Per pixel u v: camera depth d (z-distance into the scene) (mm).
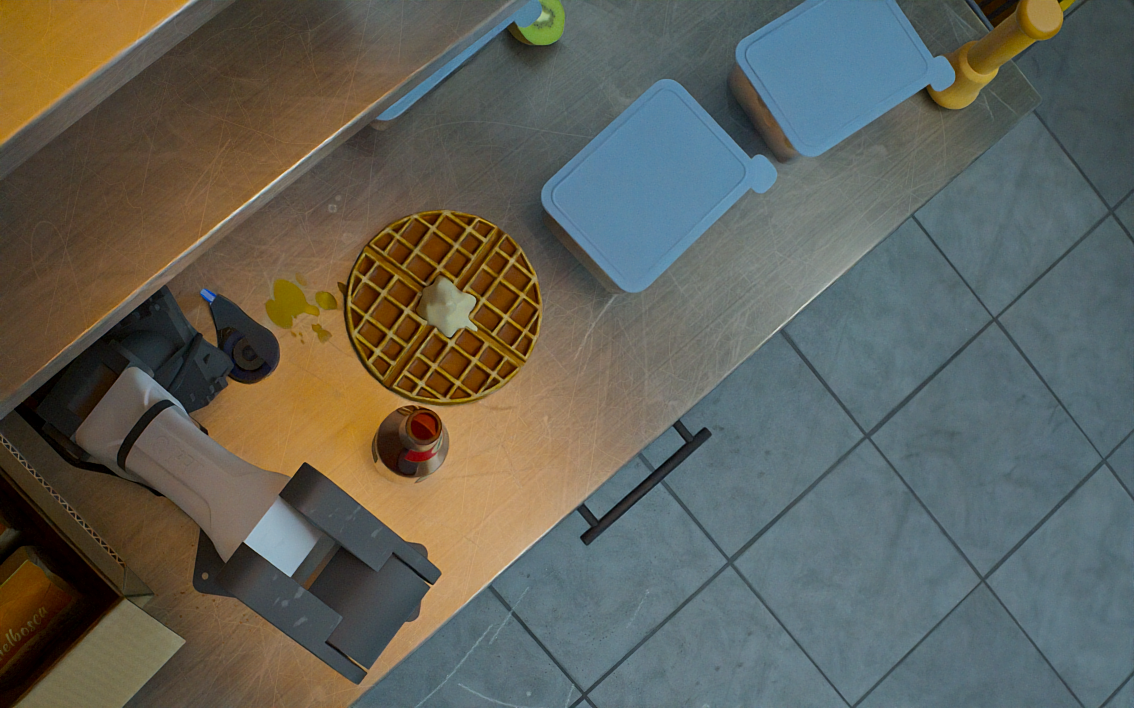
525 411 1364
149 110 856
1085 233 2516
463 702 2229
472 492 1349
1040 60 2515
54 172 841
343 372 1328
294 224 1324
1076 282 2506
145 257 851
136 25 529
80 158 845
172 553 1285
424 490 1339
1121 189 2538
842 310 2403
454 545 1343
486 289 1349
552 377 1372
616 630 2289
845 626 2375
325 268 1329
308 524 932
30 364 833
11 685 1175
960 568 2426
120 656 1107
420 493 1338
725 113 1424
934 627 2412
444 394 1335
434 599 1336
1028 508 2461
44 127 529
